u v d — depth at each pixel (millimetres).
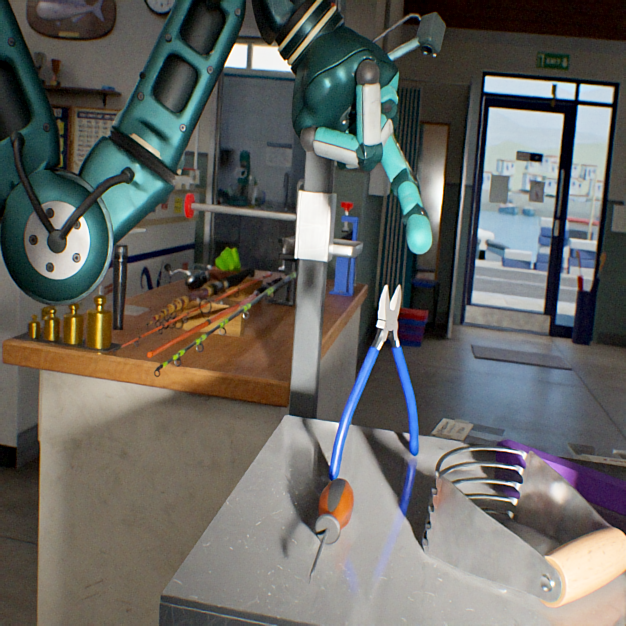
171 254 5508
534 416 5414
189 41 653
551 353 7766
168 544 1560
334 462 667
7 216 616
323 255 1178
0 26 597
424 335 8039
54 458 1585
